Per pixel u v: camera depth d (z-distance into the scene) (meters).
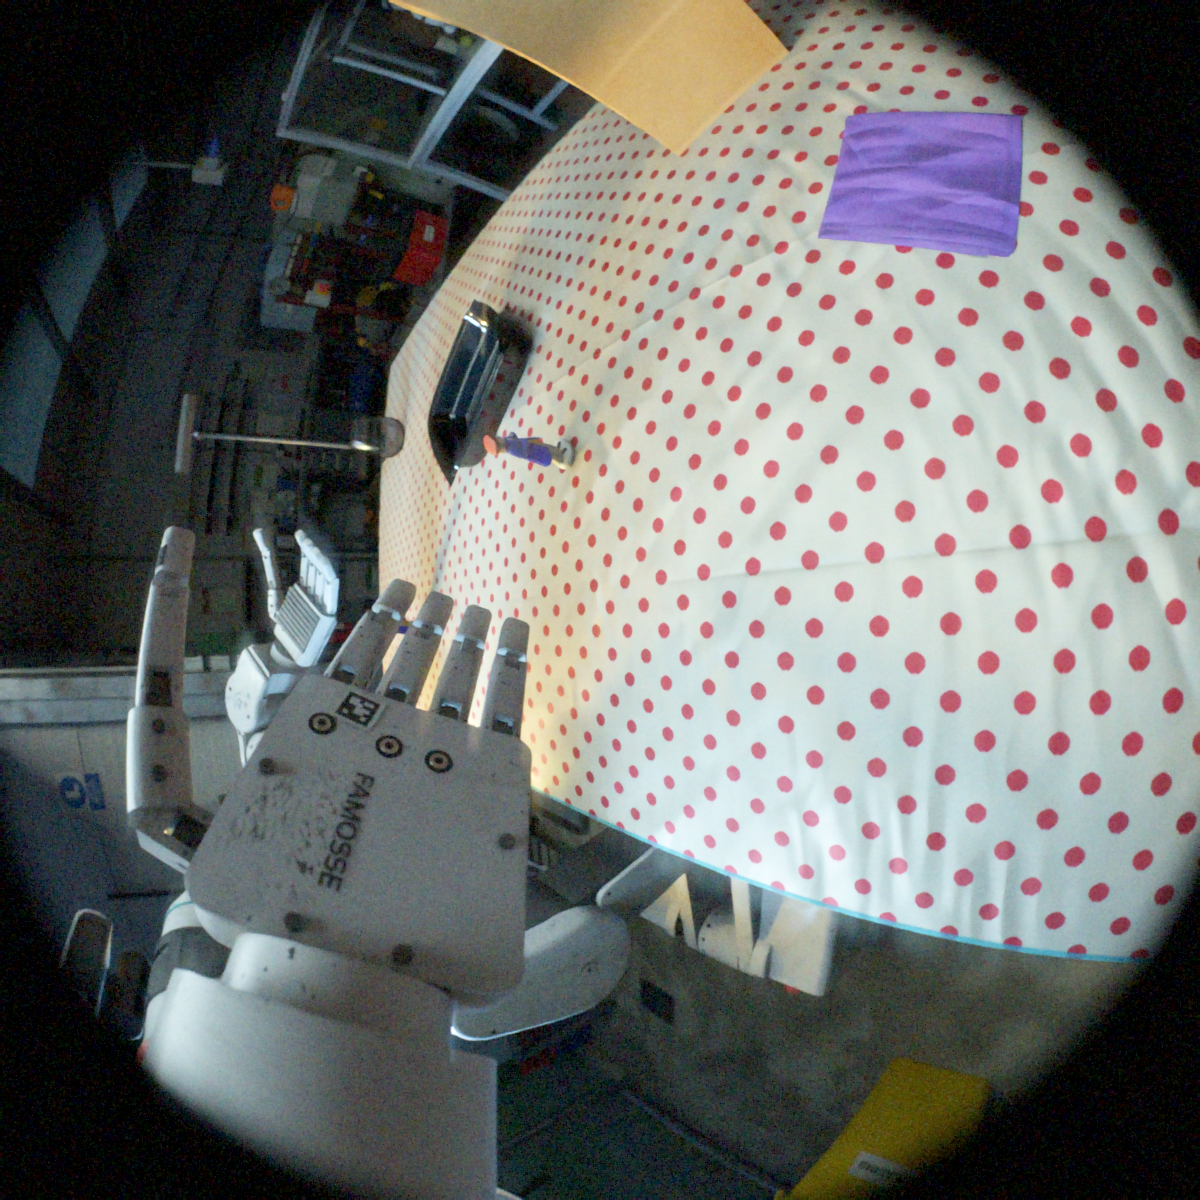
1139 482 0.107
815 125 0.196
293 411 3.510
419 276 1.704
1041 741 0.146
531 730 0.483
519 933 0.087
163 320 2.519
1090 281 0.104
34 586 1.636
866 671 0.221
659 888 0.601
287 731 0.103
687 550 0.317
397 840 0.094
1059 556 0.142
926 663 0.195
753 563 0.277
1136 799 0.102
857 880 0.213
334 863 0.081
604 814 0.391
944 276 0.165
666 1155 1.294
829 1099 0.791
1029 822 0.144
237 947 0.055
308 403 3.098
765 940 0.695
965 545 0.179
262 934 0.059
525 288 0.495
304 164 1.248
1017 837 0.148
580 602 0.412
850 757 0.225
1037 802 0.143
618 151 0.356
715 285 0.284
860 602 0.224
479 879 0.095
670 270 0.316
